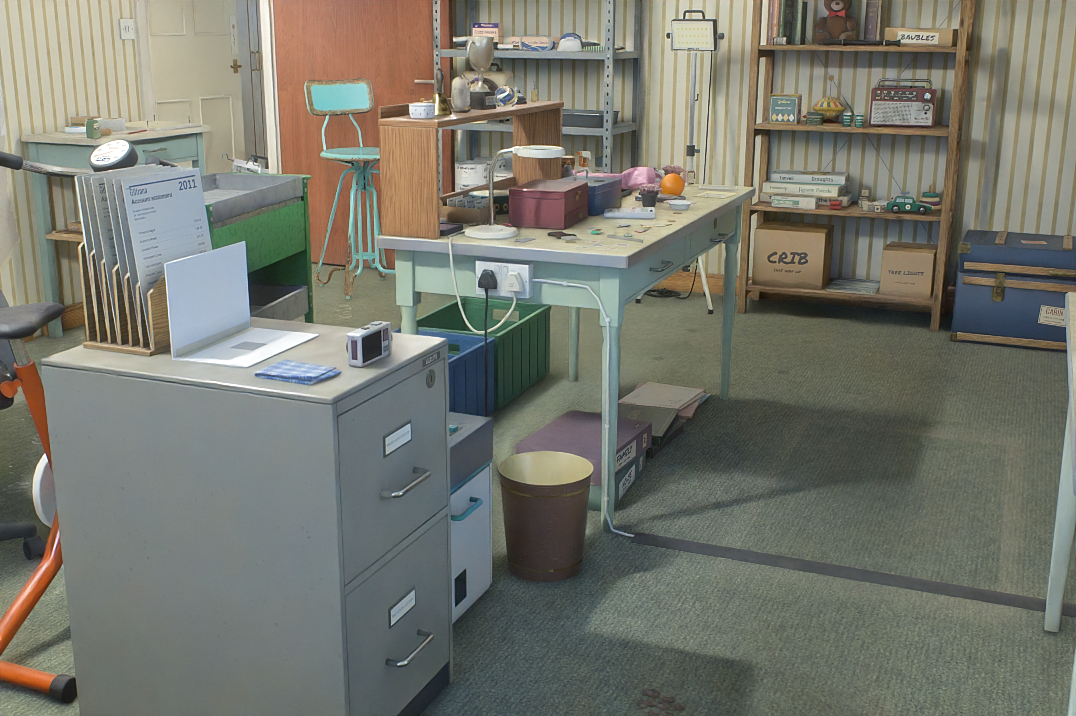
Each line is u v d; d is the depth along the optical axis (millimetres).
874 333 5250
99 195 2112
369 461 2036
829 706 2378
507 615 2734
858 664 2534
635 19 5797
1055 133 5254
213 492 2041
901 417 4130
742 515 3298
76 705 2365
